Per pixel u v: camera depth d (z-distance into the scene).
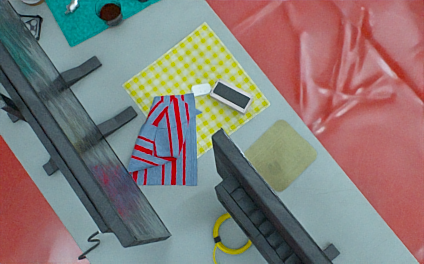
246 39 2.382
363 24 2.388
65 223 1.510
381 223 1.500
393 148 2.282
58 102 1.077
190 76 1.586
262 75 1.585
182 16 1.623
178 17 1.623
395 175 2.260
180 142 1.529
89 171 0.874
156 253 1.491
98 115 1.568
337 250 1.472
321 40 2.377
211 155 1.541
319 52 2.366
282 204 0.863
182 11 1.626
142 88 1.581
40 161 1.544
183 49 1.602
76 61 1.600
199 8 1.627
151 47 1.606
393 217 2.227
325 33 2.383
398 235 2.213
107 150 1.321
